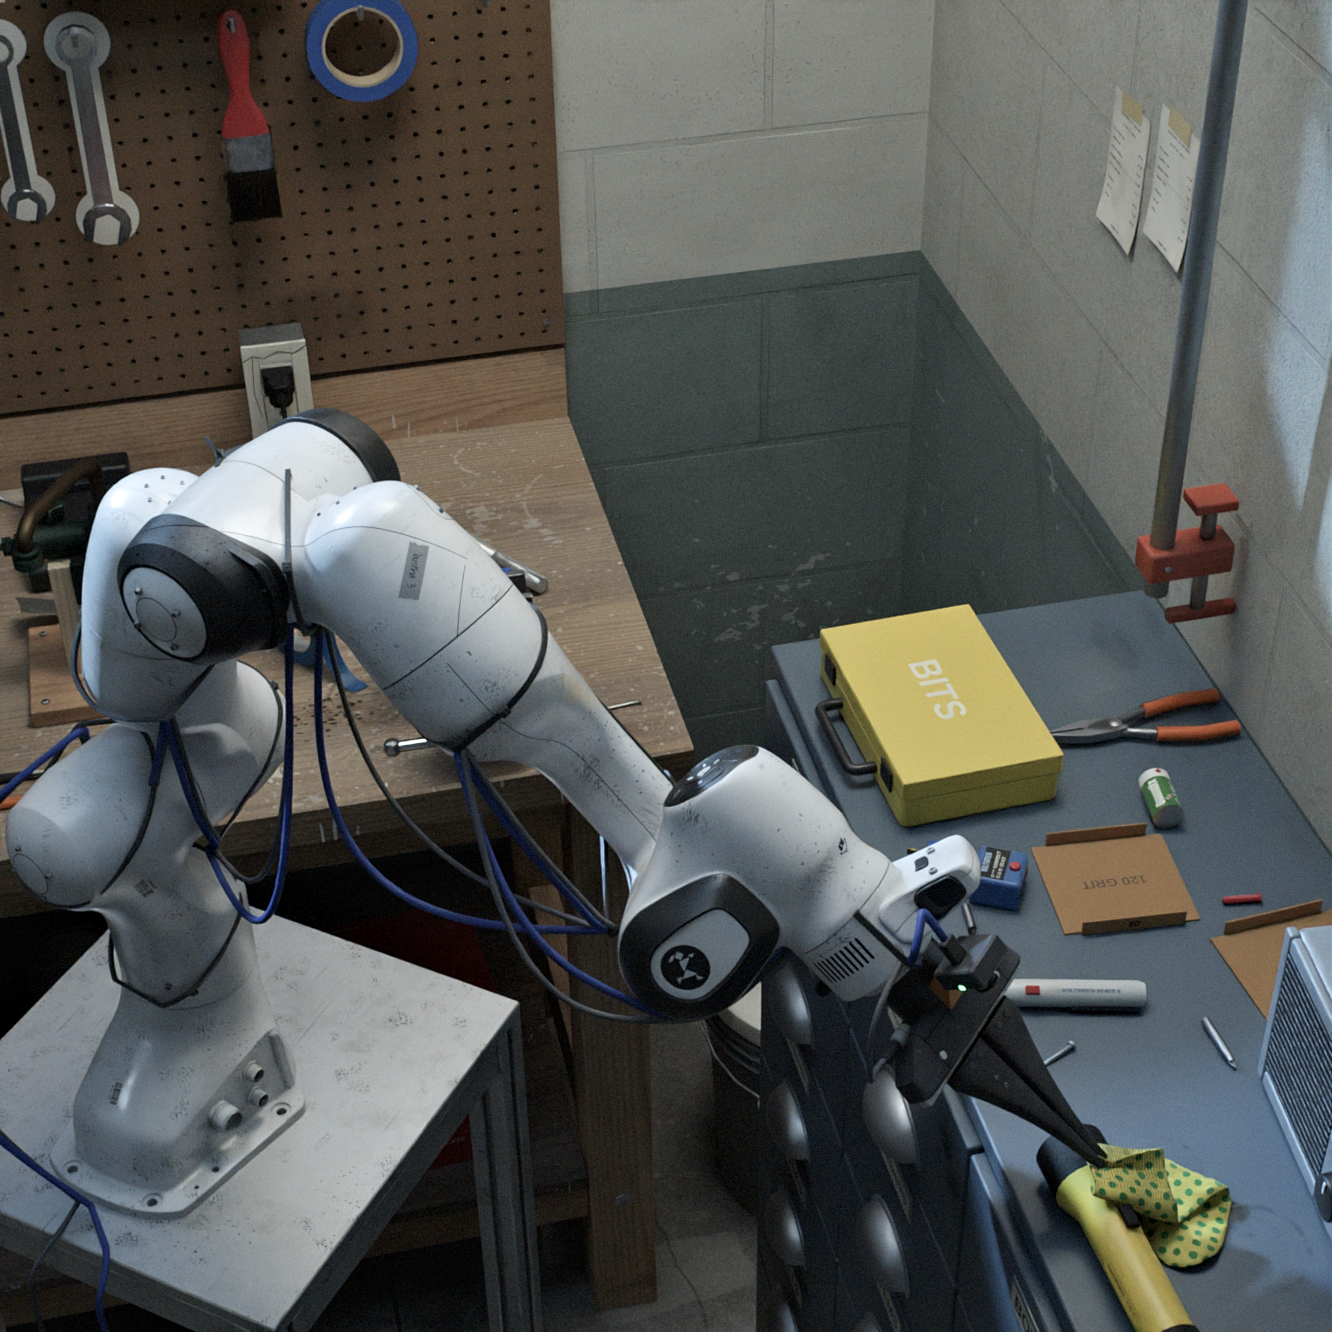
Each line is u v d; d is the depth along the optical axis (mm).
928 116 2631
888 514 2955
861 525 2955
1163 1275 1526
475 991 2085
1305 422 1829
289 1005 2074
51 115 2376
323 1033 2047
